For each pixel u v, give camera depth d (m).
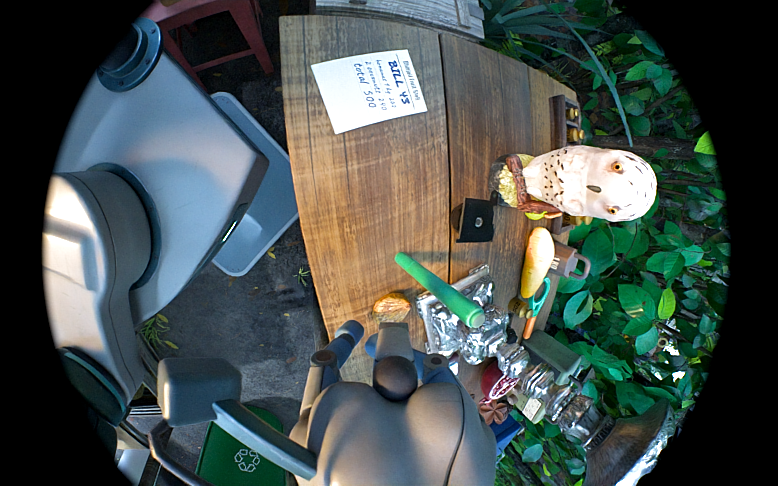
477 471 0.053
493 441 0.076
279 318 1.002
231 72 0.593
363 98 0.167
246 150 0.177
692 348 0.359
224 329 0.910
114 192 0.110
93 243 0.088
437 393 0.076
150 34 0.087
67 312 0.080
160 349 0.792
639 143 0.489
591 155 0.125
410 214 0.222
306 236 0.192
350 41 0.145
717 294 0.300
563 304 0.705
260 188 0.593
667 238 0.405
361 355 0.260
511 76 0.209
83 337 0.091
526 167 0.199
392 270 0.236
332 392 0.076
